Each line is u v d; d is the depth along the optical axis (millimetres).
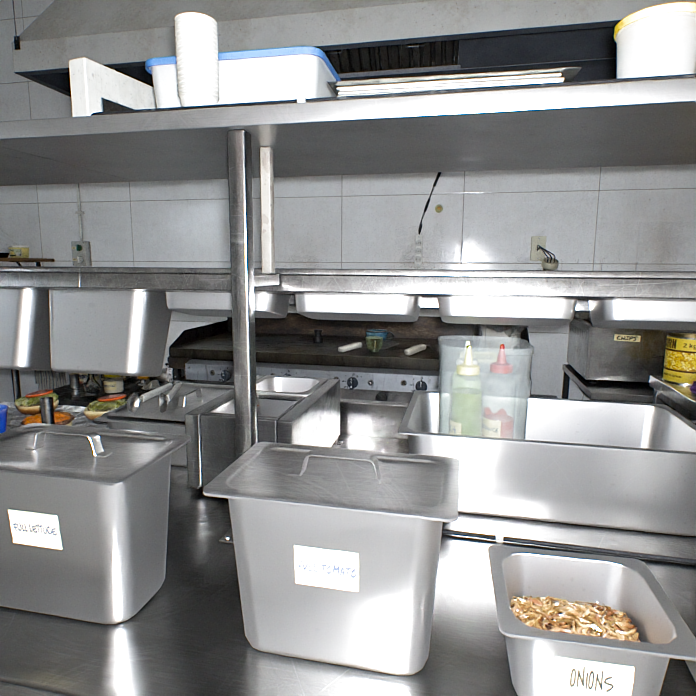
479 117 688
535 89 651
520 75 695
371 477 600
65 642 613
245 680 558
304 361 2366
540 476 891
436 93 685
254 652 599
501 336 2276
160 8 2204
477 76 701
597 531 879
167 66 860
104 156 952
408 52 2566
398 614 545
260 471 615
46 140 832
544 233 2666
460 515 933
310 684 554
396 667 559
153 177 1177
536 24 1850
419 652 559
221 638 621
